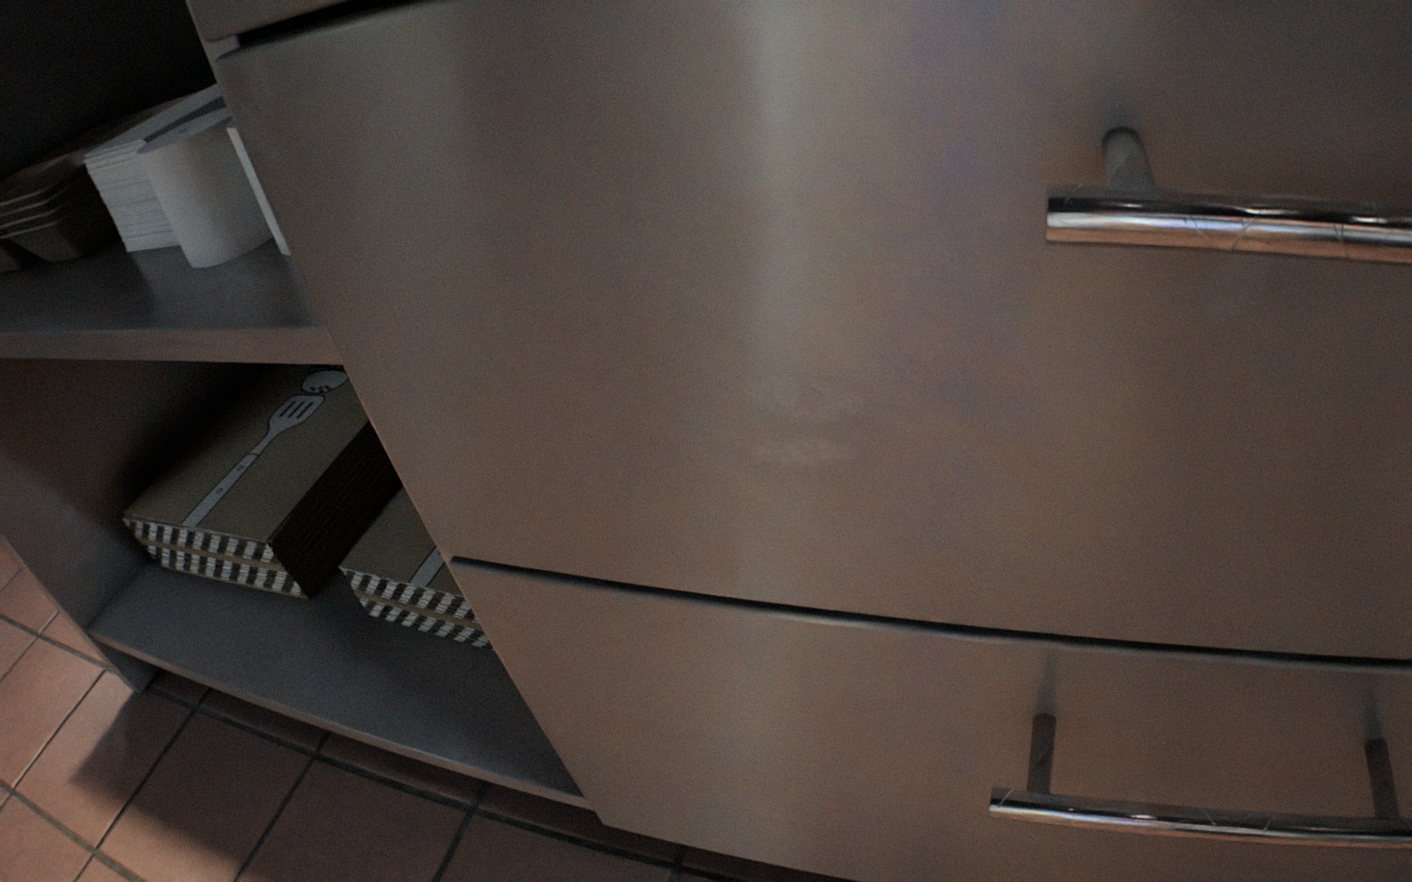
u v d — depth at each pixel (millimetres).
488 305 265
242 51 227
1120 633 276
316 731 788
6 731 826
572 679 411
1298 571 235
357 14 216
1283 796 313
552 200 232
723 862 632
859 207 207
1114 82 167
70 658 916
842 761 387
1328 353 189
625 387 270
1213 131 166
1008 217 196
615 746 449
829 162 201
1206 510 232
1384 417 194
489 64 209
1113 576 260
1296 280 180
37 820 721
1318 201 132
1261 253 138
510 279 255
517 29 200
